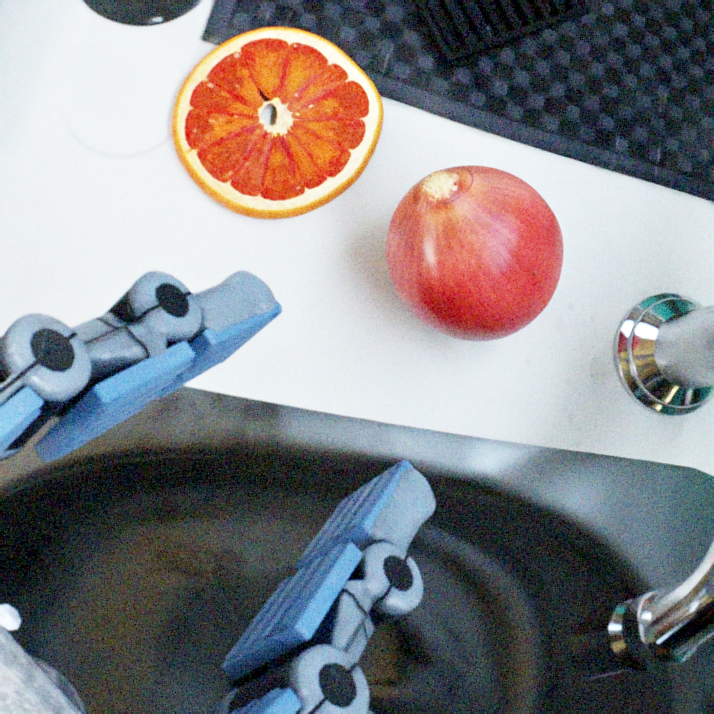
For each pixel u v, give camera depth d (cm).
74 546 36.9
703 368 34.5
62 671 35.4
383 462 32.5
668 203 41.9
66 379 10.8
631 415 38.2
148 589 38.7
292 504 43.0
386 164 35.7
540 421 36.2
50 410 10.9
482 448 34.6
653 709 37.6
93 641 36.6
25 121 28.9
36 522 33.4
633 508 37.0
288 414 31.3
